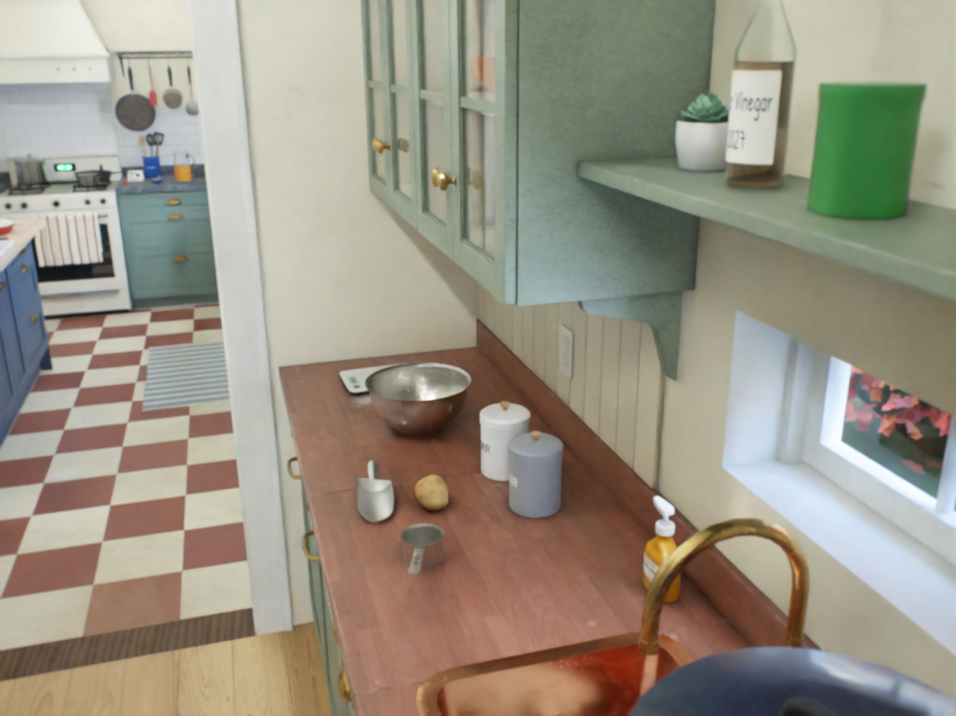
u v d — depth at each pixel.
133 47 6.469
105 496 3.795
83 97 6.472
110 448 4.255
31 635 2.893
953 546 1.167
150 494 3.809
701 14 1.334
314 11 2.363
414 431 2.113
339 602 1.505
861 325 1.098
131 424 4.528
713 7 1.335
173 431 4.439
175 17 6.485
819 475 1.423
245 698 2.602
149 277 6.434
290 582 2.877
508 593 1.525
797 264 1.209
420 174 1.882
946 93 0.936
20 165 6.235
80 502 3.747
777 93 1.022
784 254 1.235
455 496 1.858
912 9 0.969
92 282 6.264
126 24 6.411
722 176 1.181
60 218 6.014
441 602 1.502
